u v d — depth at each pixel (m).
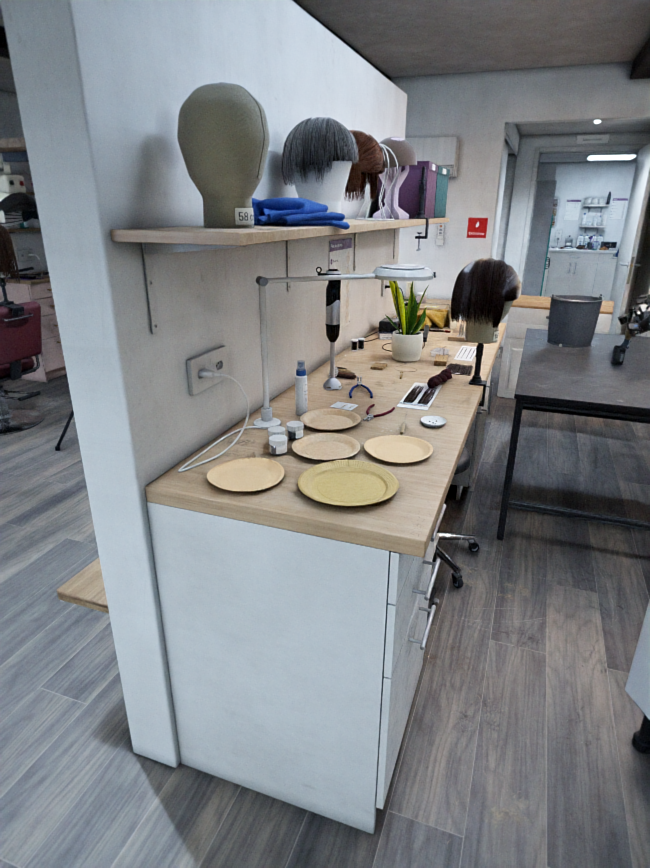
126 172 1.092
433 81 4.125
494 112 4.065
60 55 0.956
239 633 1.345
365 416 1.721
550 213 6.367
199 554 1.296
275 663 1.339
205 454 1.446
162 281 1.242
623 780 1.585
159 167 1.181
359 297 2.648
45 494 3.125
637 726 1.752
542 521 2.898
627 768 1.620
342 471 1.356
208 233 1.002
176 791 1.544
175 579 1.353
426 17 2.877
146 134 1.130
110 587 1.416
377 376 2.133
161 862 1.377
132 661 1.494
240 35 1.400
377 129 2.554
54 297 1.146
